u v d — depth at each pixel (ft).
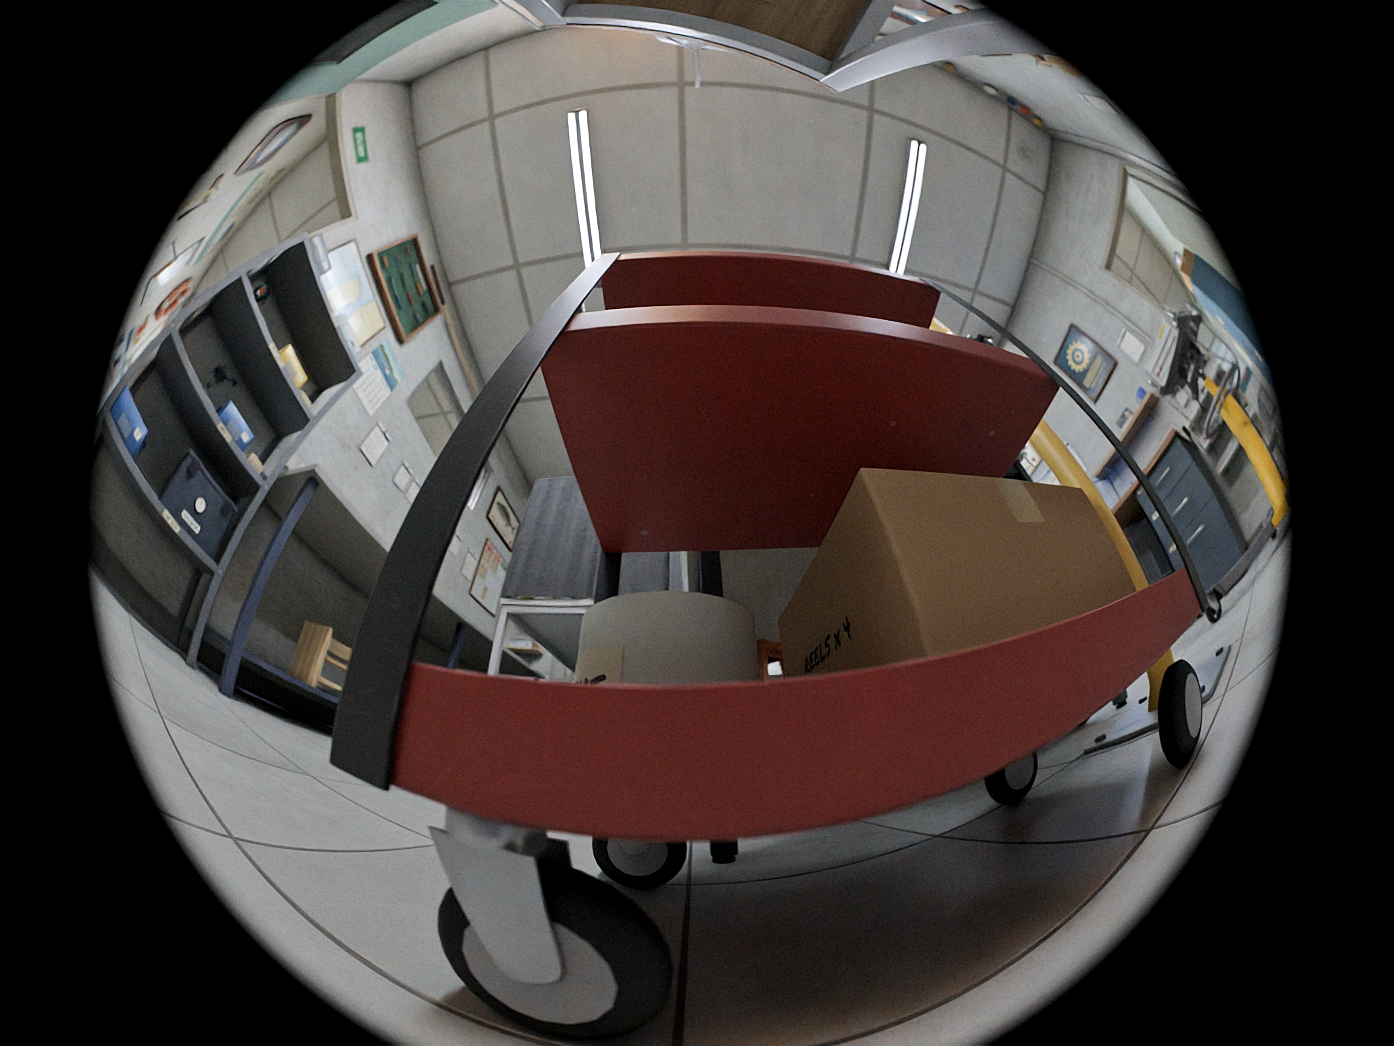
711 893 0.763
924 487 0.699
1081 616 0.343
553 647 6.117
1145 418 3.131
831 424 1.184
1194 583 0.294
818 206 5.627
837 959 0.296
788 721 0.317
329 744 1.925
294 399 2.495
